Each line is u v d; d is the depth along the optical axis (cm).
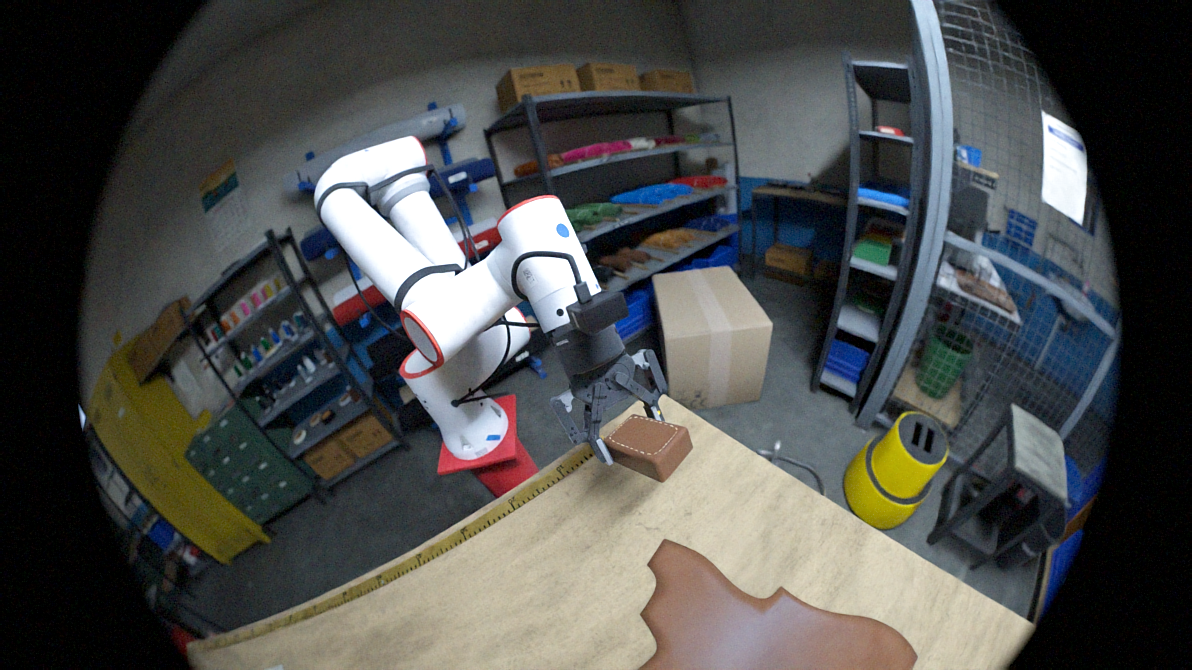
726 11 154.3
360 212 32.4
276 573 82.1
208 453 68.7
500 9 116.6
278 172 88.9
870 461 84.2
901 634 11.5
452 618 27.8
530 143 179.0
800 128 187.2
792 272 235.9
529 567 34.5
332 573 93.6
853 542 25.4
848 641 15.1
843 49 109.0
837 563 24.2
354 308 120.7
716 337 127.7
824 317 193.2
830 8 88.6
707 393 148.3
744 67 187.0
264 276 104.3
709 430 48.2
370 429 152.0
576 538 37.5
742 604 24.7
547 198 29.5
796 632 19.2
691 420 50.9
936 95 30.4
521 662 22.8
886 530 71.9
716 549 31.9
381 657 20.3
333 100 91.7
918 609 12.7
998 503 36.4
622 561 33.5
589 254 219.6
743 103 213.8
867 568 21.6
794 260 228.4
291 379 124.9
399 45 97.4
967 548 37.0
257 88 51.9
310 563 95.7
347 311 118.8
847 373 127.6
